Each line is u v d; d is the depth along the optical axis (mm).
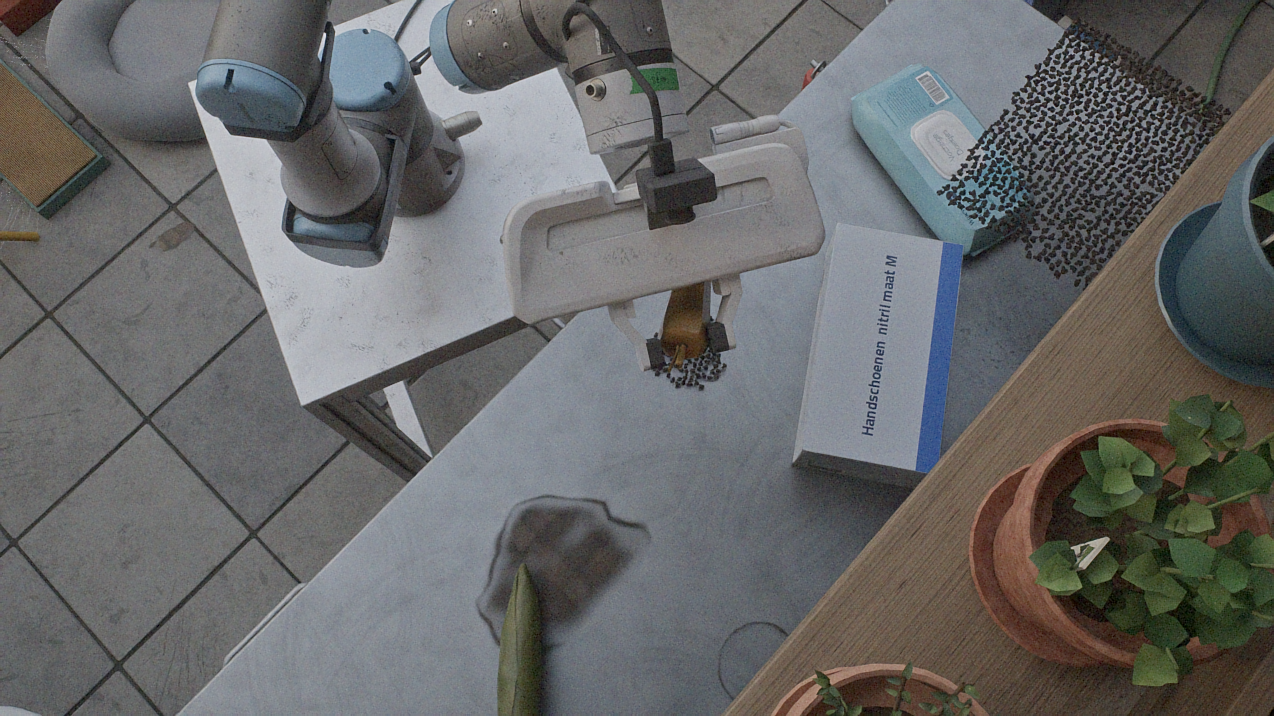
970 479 577
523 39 608
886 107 926
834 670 531
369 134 946
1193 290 575
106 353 1823
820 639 552
